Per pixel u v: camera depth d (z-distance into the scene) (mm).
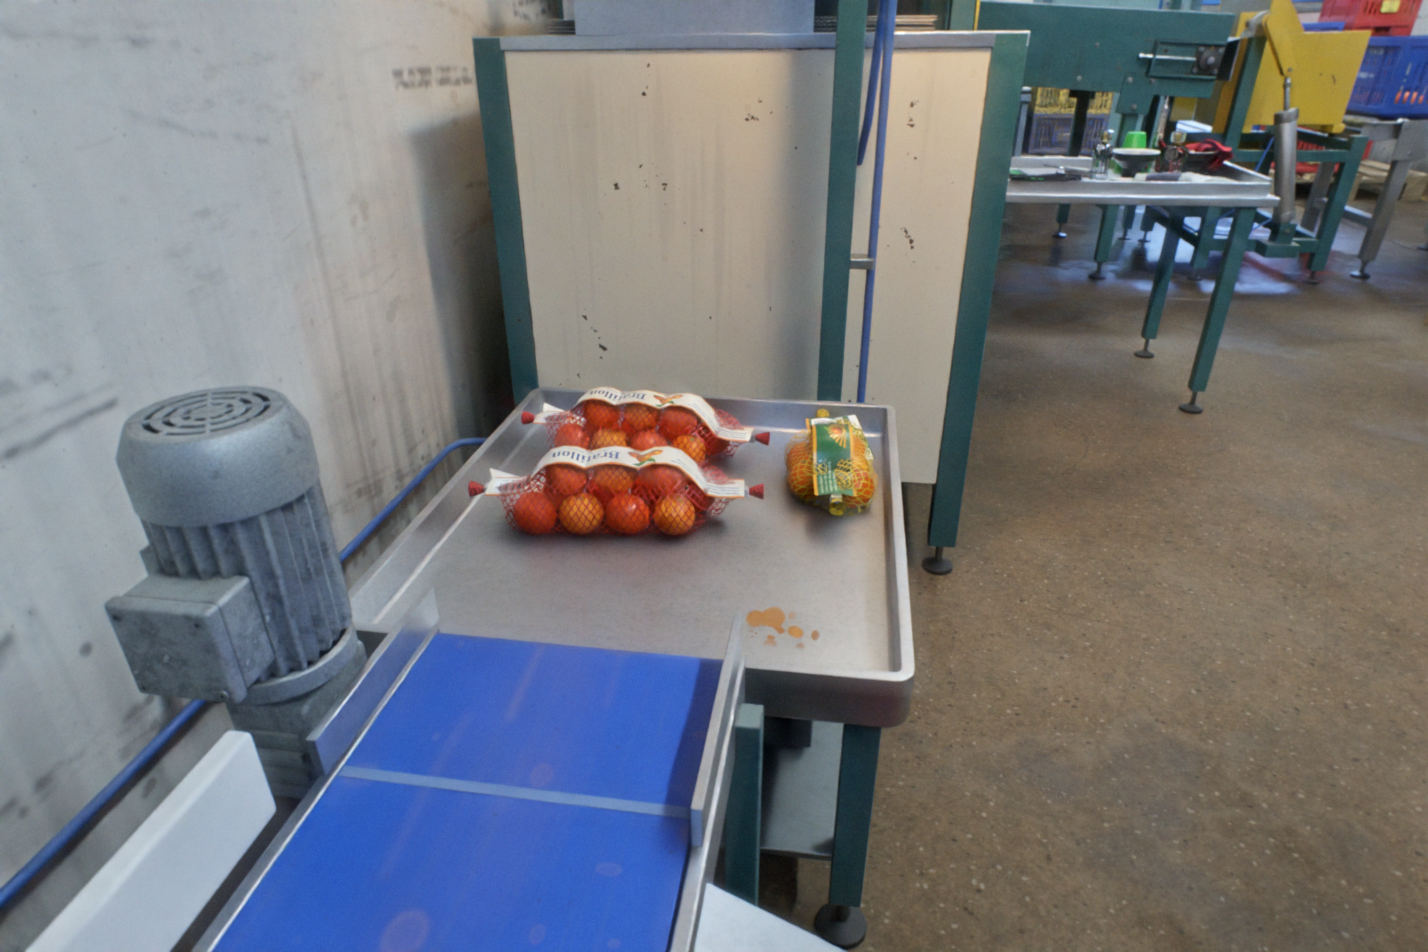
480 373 1879
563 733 685
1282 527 1825
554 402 1434
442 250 1662
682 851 585
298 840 594
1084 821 1153
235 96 1082
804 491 1166
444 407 1718
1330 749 1264
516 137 1424
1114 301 3347
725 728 673
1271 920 1023
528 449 1337
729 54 1317
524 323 1572
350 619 685
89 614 918
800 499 1185
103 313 910
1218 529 1821
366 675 688
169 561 584
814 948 568
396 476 1547
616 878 566
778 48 1305
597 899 552
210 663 565
